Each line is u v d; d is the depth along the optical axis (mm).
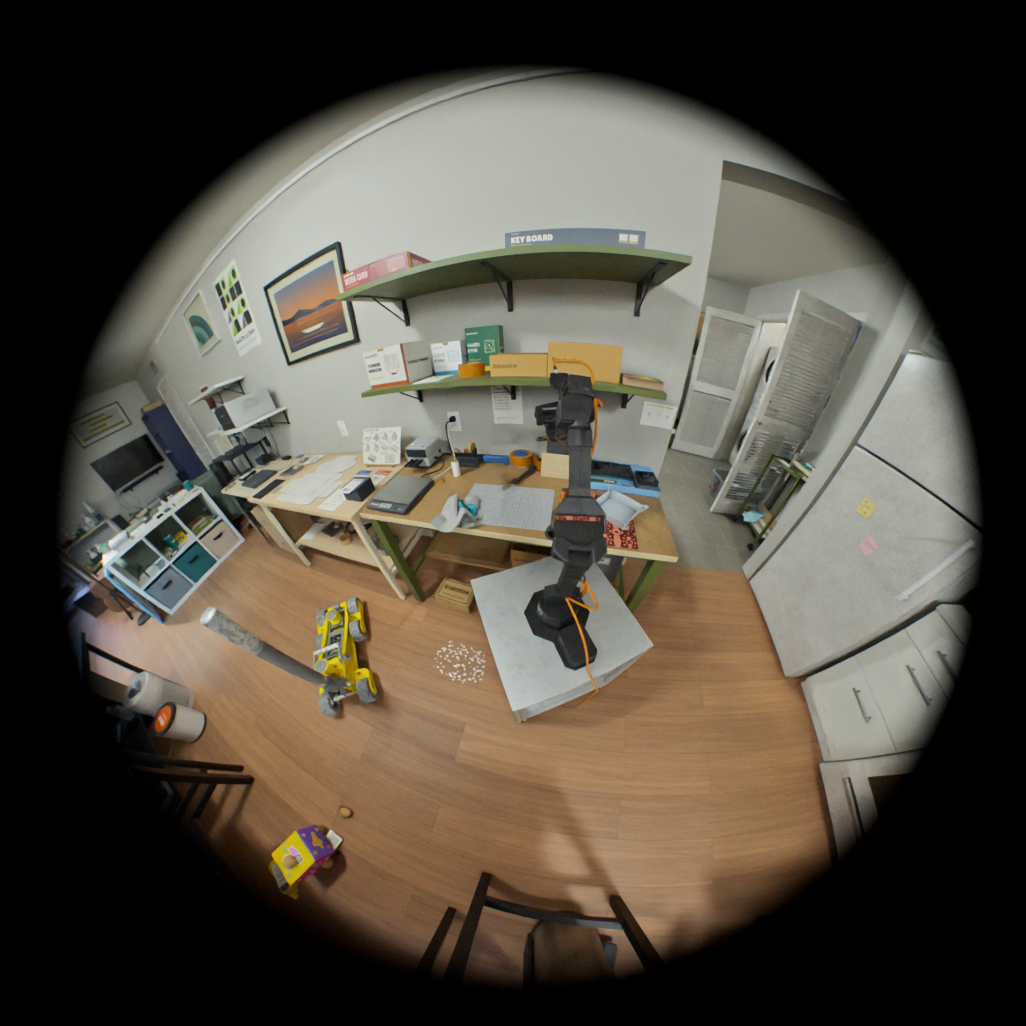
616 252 404
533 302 770
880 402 495
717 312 1834
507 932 310
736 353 2031
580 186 434
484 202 514
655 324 718
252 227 493
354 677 1011
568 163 383
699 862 416
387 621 1367
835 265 646
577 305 746
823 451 1151
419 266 497
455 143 354
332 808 588
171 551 1203
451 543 1494
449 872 473
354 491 983
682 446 3091
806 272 908
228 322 869
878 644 472
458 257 474
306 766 697
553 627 719
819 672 728
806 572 910
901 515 422
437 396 1138
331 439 1463
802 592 915
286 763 681
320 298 802
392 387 810
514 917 354
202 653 986
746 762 664
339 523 1640
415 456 1186
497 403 1111
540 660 665
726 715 854
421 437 1264
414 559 1753
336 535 1588
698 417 2756
